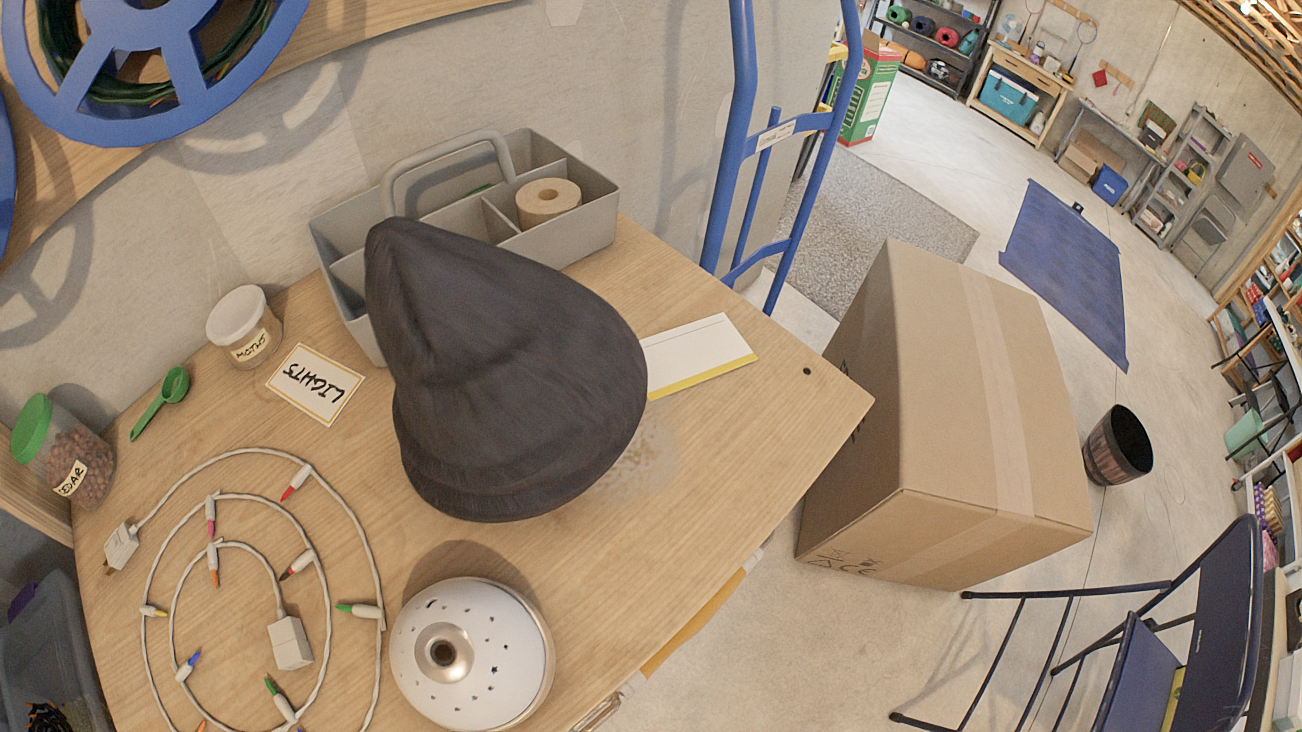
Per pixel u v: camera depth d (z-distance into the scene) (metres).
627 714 0.829
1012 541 0.696
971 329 0.892
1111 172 2.953
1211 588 0.328
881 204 2.124
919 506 0.681
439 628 0.213
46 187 0.143
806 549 1.008
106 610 0.188
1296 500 0.641
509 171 0.453
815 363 0.437
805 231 1.894
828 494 0.995
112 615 0.189
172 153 0.254
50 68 0.092
